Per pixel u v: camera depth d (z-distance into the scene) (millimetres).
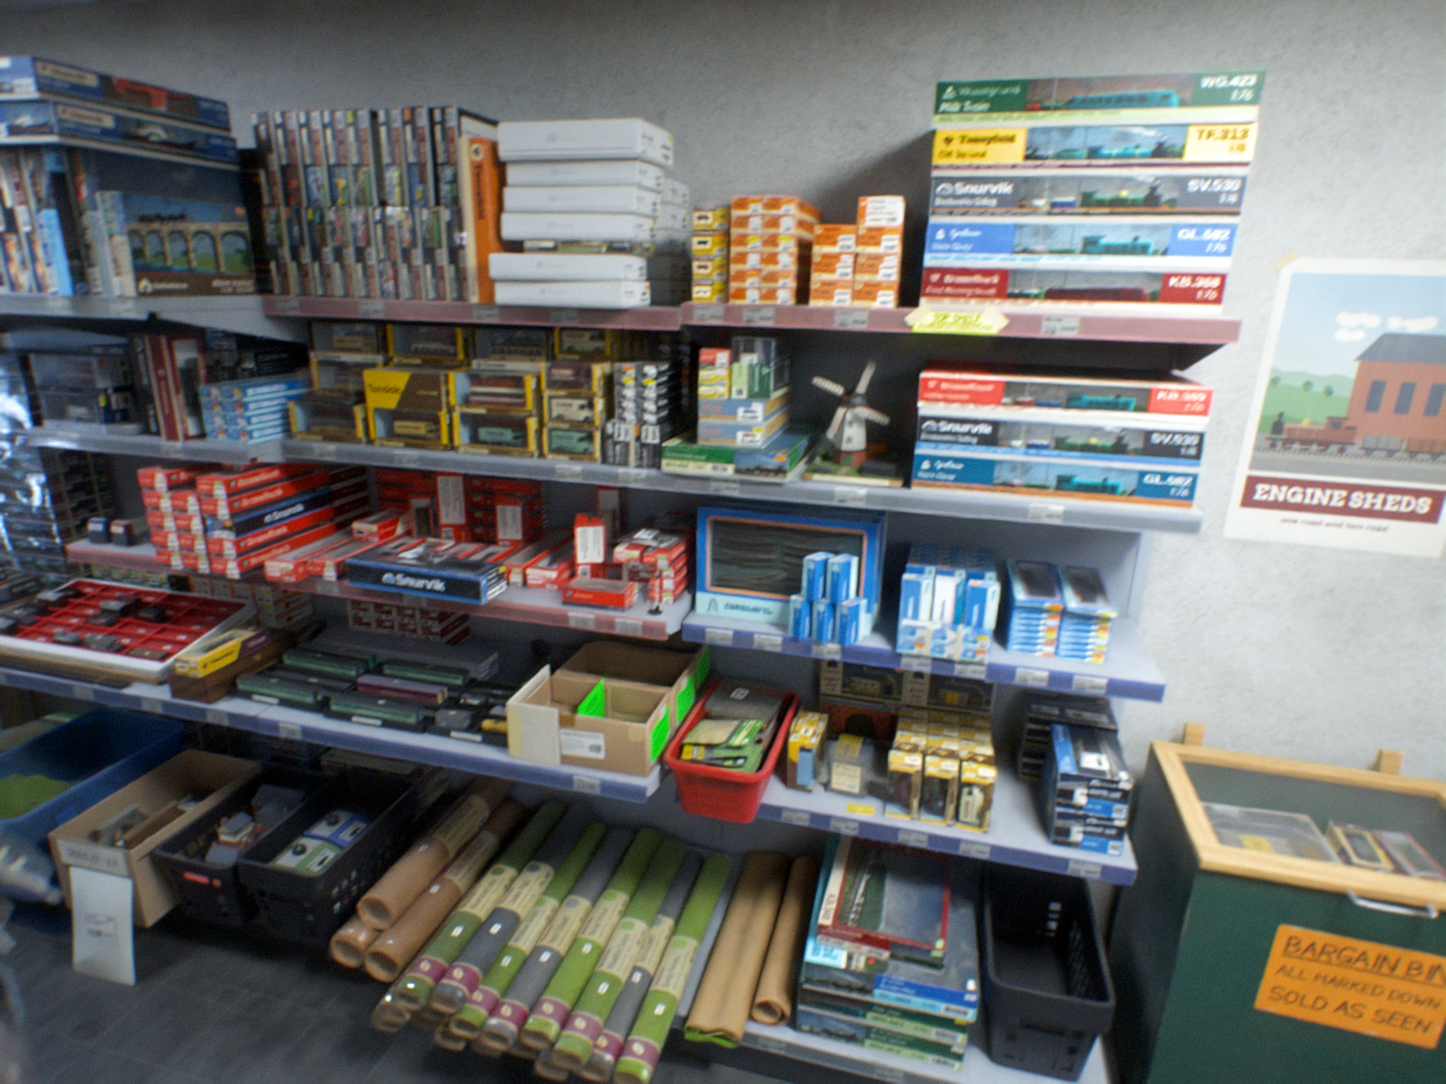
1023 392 1518
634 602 1854
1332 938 1528
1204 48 1627
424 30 2013
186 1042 1958
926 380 1556
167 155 1710
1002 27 1704
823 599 1762
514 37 1962
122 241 1580
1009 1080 1758
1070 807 1724
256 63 2150
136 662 2129
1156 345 1770
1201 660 1959
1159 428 1480
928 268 1505
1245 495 1833
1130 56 1661
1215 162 1342
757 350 1649
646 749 1748
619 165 1586
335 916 2061
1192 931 1598
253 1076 1879
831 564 1722
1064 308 1464
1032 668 1679
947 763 1814
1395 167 1602
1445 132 1568
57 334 2538
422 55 2031
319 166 1771
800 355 1971
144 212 1606
